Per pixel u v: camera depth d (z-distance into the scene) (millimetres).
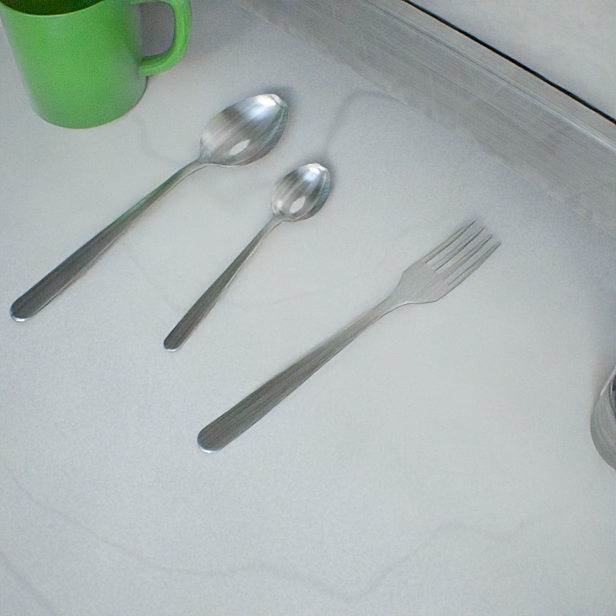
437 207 518
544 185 521
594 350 473
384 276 494
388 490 433
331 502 429
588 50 465
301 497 430
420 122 551
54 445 441
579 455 443
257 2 585
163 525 422
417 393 459
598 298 489
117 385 458
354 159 535
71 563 411
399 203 519
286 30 585
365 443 445
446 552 418
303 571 412
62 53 488
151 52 578
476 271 497
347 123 549
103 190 520
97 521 422
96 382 459
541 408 456
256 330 476
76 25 473
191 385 459
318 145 540
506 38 498
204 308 476
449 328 478
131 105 547
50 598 402
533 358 470
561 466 440
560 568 414
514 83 487
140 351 468
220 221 510
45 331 473
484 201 521
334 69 572
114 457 438
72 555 413
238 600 405
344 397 457
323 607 404
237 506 427
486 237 500
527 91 484
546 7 465
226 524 423
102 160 532
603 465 440
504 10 486
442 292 487
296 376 458
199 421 449
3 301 482
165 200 517
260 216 512
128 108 546
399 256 501
